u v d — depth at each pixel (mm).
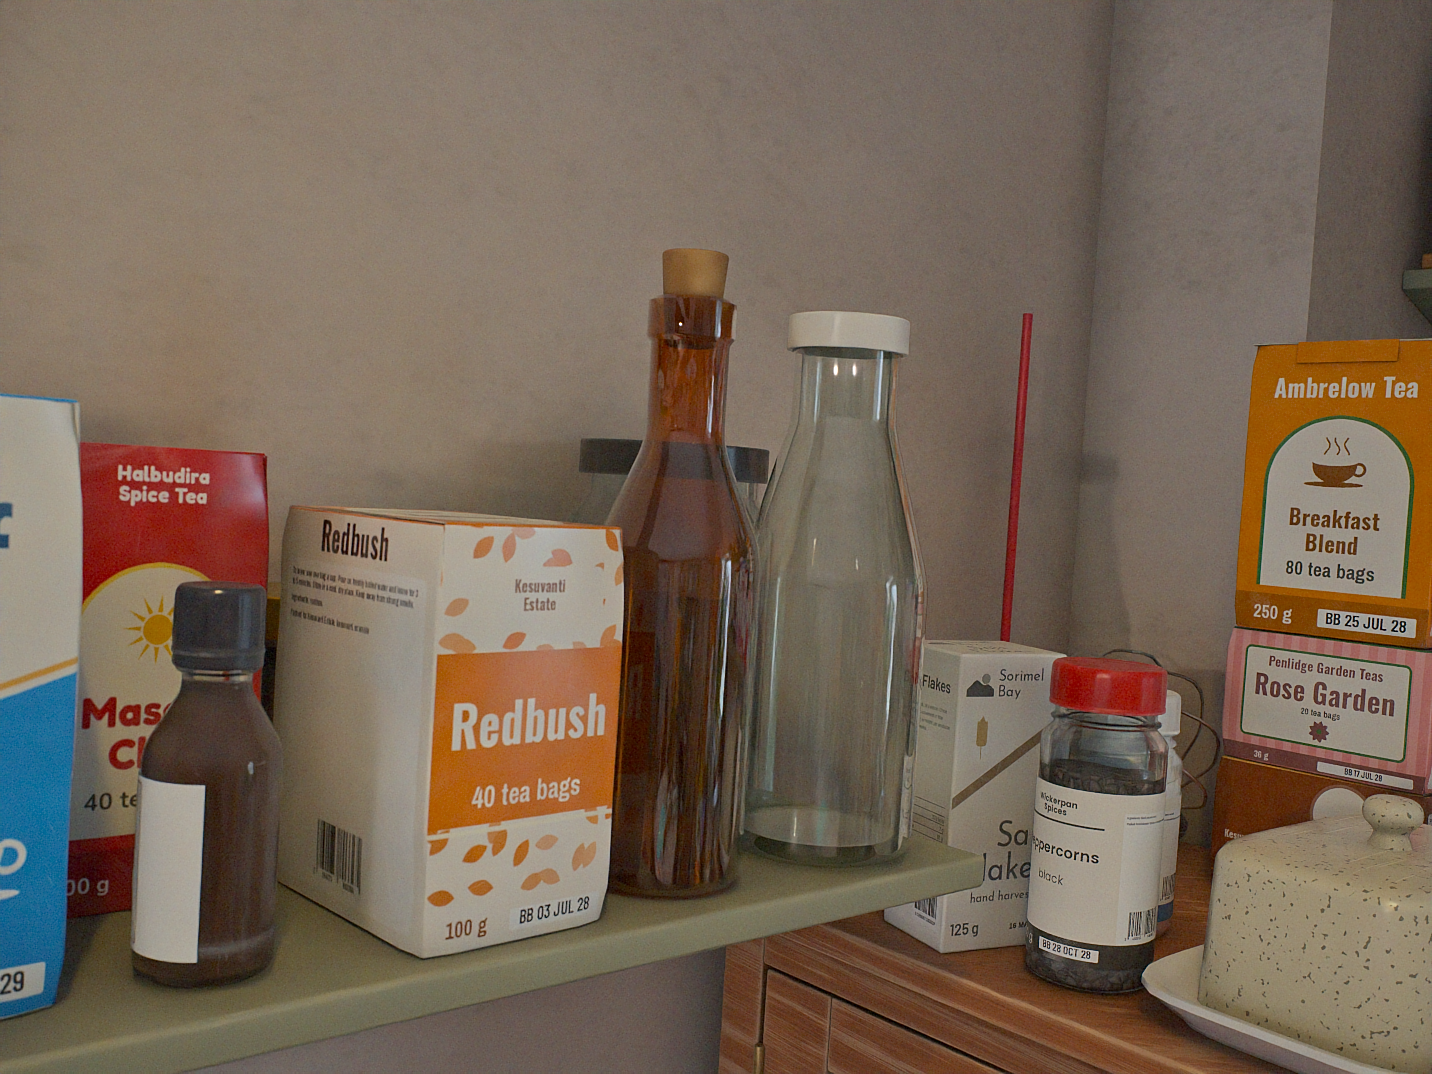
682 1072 713
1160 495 865
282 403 547
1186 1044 518
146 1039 329
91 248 496
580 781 420
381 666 403
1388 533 678
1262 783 724
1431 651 663
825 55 729
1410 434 671
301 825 438
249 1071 558
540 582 404
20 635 327
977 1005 567
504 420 615
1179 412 856
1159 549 864
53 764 334
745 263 702
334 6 550
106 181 498
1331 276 811
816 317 512
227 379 532
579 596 414
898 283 779
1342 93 804
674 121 666
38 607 329
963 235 813
